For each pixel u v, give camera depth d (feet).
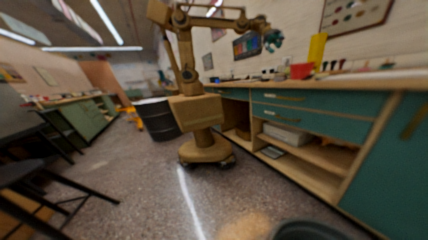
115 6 11.338
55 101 5.174
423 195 1.219
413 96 1.054
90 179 3.861
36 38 9.084
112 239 2.242
